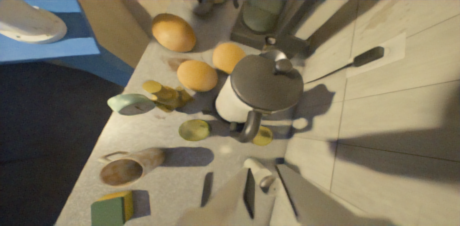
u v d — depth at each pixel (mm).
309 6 233
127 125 279
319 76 336
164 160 289
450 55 140
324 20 273
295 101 137
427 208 122
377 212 153
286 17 298
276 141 365
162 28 261
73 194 244
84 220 243
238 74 122
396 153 154
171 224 278
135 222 263
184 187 293
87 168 253
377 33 225
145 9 589
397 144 156
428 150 133
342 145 219
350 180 190
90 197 249
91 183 252
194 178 300
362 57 218
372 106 195
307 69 401
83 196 247
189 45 306
